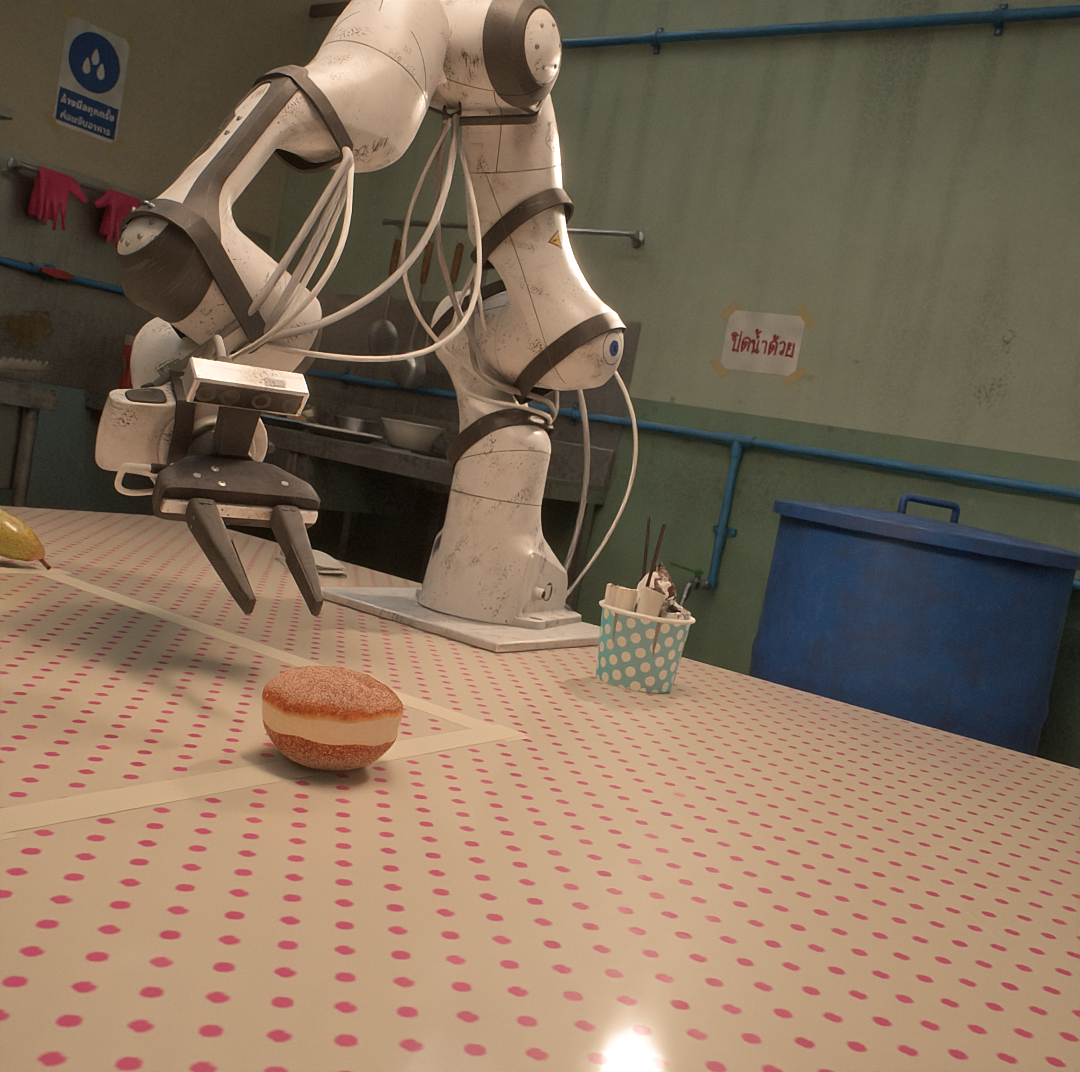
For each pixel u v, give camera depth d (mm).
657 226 3062
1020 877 749
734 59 2952
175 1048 383
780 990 513
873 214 2729
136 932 458
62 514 1672
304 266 957
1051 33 2518
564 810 715
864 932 602
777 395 2849
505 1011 449
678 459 2999
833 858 717
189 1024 399
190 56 3515
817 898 640
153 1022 396
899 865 728
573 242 3213
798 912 613
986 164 2585
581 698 1056
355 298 3679
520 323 1291
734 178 2939
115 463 906
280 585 1388
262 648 1019
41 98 3169
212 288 909
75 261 3336
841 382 2757
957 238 2615
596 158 3181
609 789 779
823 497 2772
